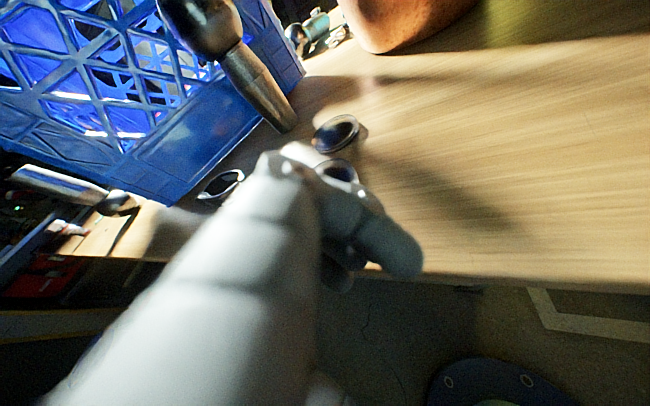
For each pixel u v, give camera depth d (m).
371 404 0.629
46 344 1.376
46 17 0.280
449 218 0.081
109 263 2.042
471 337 0.603
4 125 0.147
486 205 0.077
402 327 0.701
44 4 0.135
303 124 0.207
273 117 0.195
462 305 0.655
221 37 0.133
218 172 0.254
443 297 0.691
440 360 0.608
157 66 0.374
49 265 1.445
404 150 0.114
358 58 0.236
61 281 1.483
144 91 0.185
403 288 0.769
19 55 0.140
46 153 0.164
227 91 0.230
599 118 0.074
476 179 0.084
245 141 0.271
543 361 0.514
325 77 0.256
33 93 0.148
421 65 0.157
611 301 0.514
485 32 0.140
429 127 0.115
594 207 0.061
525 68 0.105
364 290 0.837
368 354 0.706
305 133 0.192
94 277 1.934
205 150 0.244
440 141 0.105
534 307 0.574
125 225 0.338
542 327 0.546
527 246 0.064
